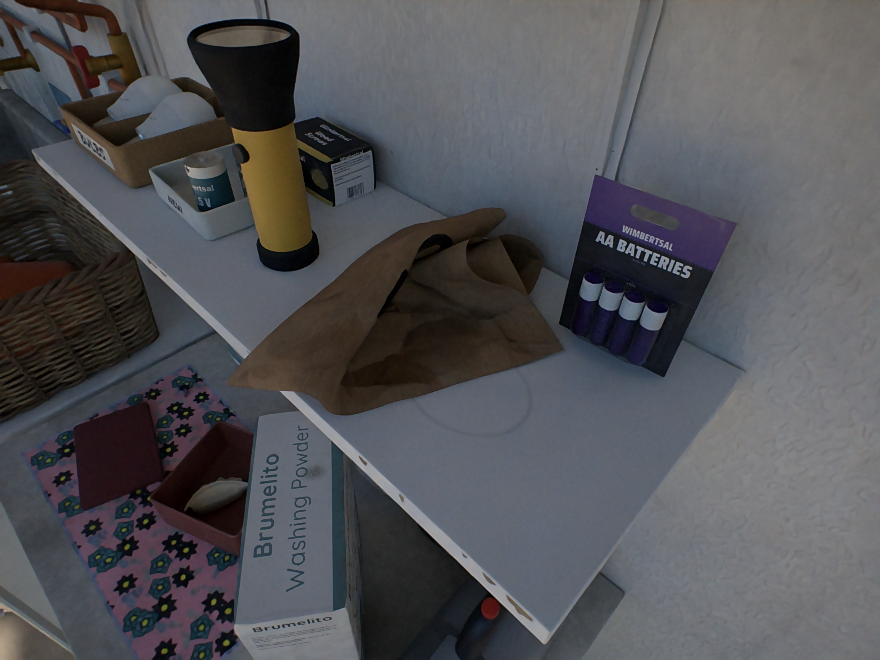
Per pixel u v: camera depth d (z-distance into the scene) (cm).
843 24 25.9
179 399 83.3
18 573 93.1
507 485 31.0
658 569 56.9
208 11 66.0
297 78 59.7
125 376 88.8
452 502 30.1
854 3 25.3
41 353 79.2
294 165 40.6
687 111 32.6
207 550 66.1
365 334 33.5
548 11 35.7
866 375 32.9
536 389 36.4
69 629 59.7
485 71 41.5
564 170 40.8
